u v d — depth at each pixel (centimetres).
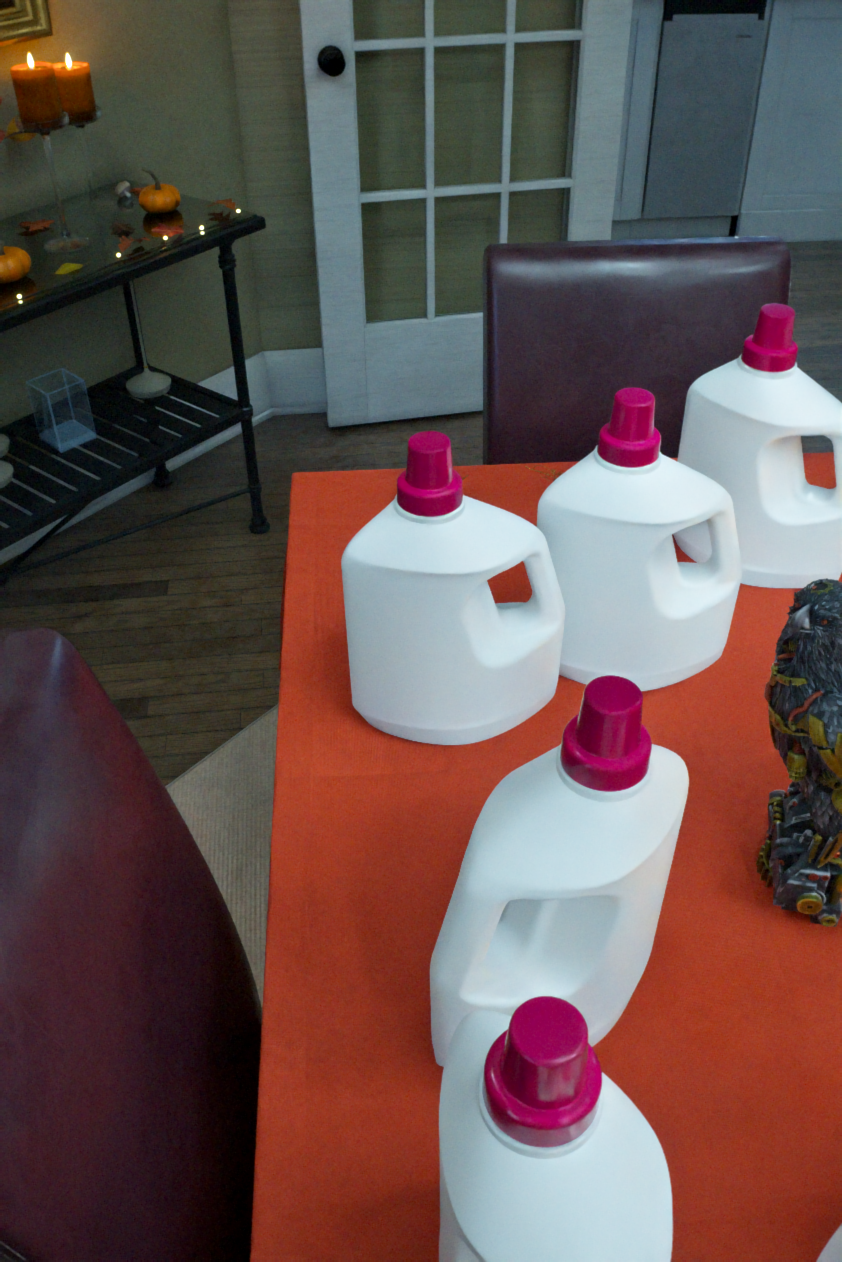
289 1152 71.3
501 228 277.8
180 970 81.9
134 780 83.2
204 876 94.2
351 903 87.1
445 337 293.3
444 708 97.9
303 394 309.2
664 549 99.4
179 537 263.5
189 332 277.3
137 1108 69.4
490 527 89.6
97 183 238.2
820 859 80.6
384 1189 69.4
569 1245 46.6
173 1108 74.7
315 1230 67.4
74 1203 60.0
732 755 99.5
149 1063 72.6
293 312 295.2
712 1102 73.7
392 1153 71.3
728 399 109.6
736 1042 77.2
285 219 279.0
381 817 94.2
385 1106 73.8
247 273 284.9
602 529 95.1
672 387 144.9
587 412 145.6
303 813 94.5
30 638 78.5
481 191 270.6
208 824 192.2
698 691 106.3
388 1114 73.4
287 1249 66.4
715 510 95.8
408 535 87.8
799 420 106.7
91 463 226.1
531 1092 46.3
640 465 92.7
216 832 190.7
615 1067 75.9
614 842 64.1
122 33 227.8
